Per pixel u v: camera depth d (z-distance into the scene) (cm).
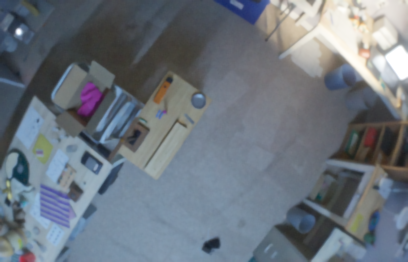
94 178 93.3
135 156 94.2
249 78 174.4
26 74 178.4
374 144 127.8
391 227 75.2
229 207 163.5
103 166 93.8
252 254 157.8
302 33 178.8
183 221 162.8
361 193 101.4
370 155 131.5
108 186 162.2
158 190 166.0
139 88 174.7
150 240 161.1
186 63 176.4
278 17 180.6
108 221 163.2
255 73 174.8
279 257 122.6
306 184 163.9
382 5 86.6
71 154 94.5
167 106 96.3
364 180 105.3
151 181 166.8
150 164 91.4
